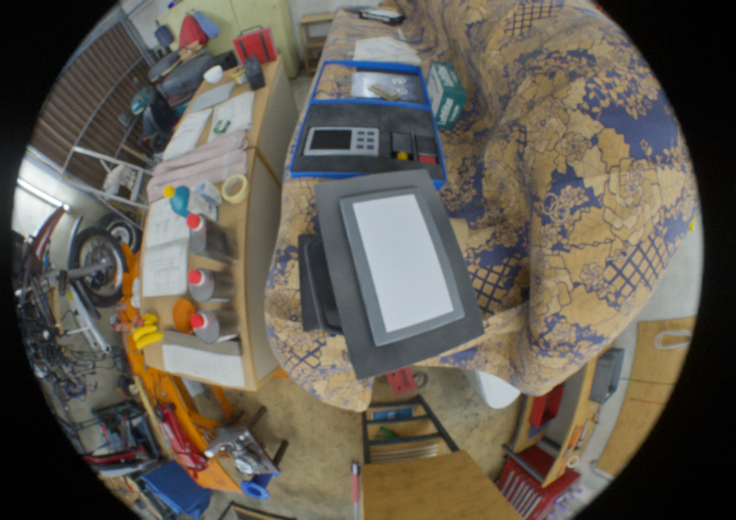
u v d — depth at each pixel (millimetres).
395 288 223
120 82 820
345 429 1341
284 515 940
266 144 818
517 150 263
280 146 1025
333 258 238
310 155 417
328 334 319
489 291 345
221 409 1334
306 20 1354
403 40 633
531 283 260
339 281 230
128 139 1410
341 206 252
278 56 877
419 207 259
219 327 438
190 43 1048
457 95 356
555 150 170
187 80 1067
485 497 268
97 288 670
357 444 1301
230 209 631
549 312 209
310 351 308
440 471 504
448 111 411
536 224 231
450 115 422
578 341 172
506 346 397
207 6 714
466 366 458
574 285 173
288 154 455
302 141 423
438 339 215
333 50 553
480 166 381
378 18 665
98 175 1051
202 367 508
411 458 789
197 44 1051
